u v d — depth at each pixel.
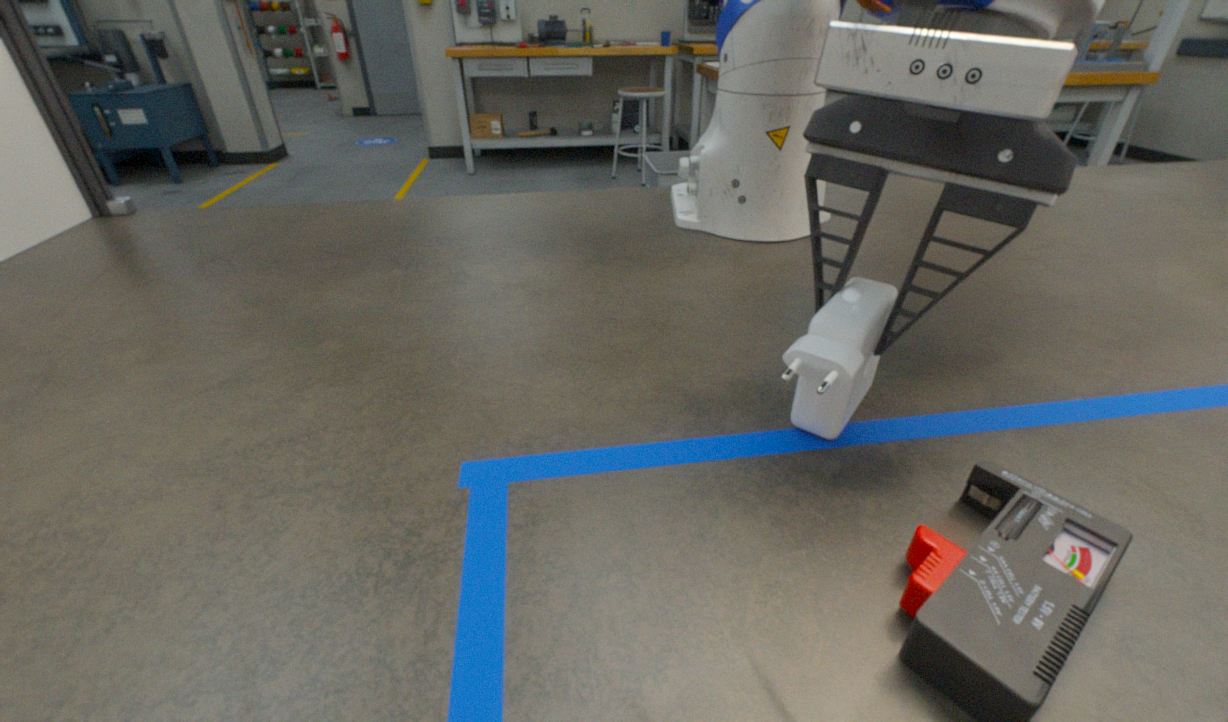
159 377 0.374
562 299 0.474
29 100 0.595
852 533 0.261
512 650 0.214
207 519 0.269
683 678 0.205
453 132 4.707
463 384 0.366
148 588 0.237
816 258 0.316
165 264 0.542
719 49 0.564
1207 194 0.739
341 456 0.307
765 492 0.283
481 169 4.465
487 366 0.385
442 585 0.238
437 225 0.639
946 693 0.197
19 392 0.360
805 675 0.205
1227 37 4.017
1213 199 0.719
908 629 0.221
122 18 4.107
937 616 0.198
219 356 0.397
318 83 9.002
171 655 0.212
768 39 0.508
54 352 0.402
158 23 4.150
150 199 3.770
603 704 0.197
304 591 0.236
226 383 0.368
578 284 0.500
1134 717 0.193
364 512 0.273
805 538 0.259
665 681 0.204
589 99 4.819
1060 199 0.721
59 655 0.212
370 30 6.309
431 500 0.279
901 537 0.259
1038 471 0.296
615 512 0.272
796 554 0.251
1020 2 0.234
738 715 0.194
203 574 0.243
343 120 6.499
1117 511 0.272
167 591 0.236
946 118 0.256
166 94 4.001
